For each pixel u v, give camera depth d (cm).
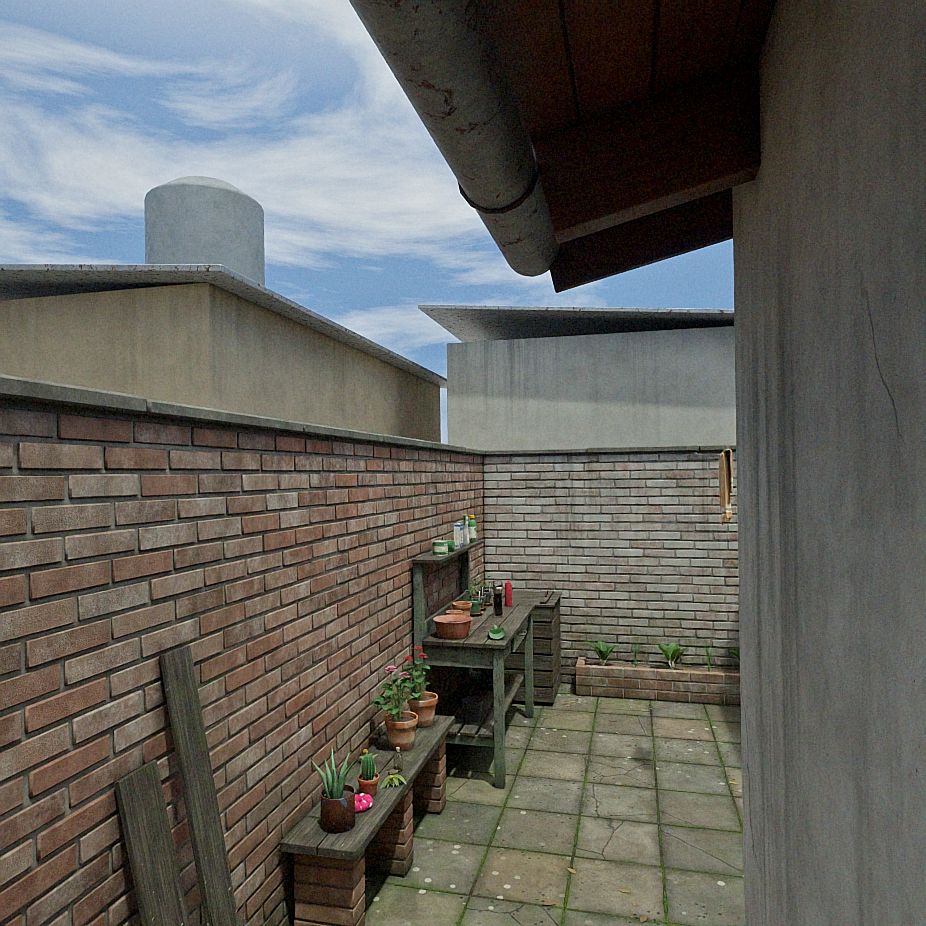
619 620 579.4
